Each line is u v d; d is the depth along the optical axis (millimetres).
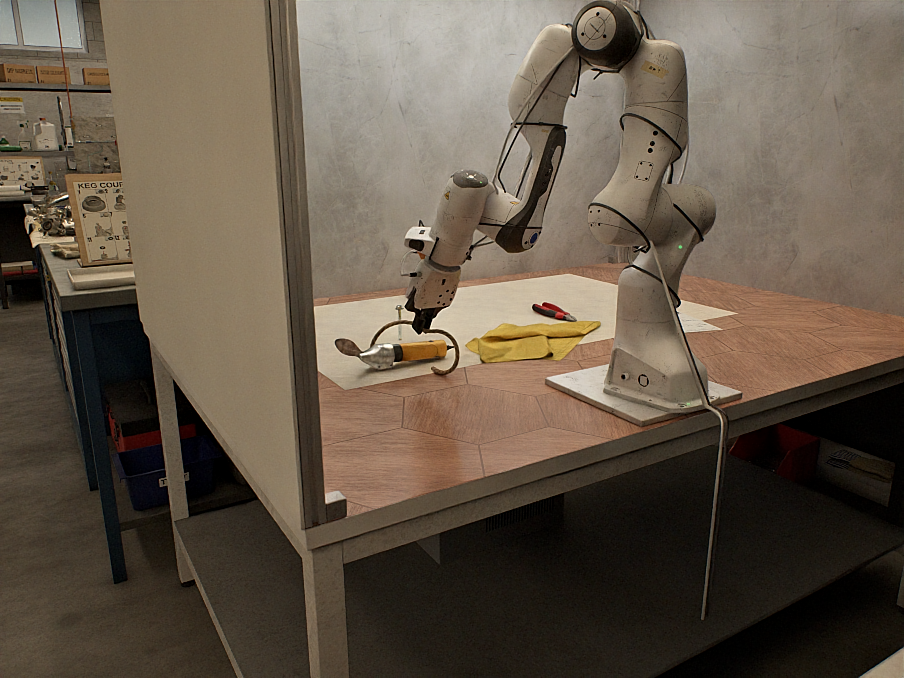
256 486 1162
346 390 1429
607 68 1283
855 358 1614
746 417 1389
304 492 910
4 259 6231
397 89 2229
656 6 2544
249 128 858
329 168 2174
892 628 1988
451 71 2311
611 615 1688
